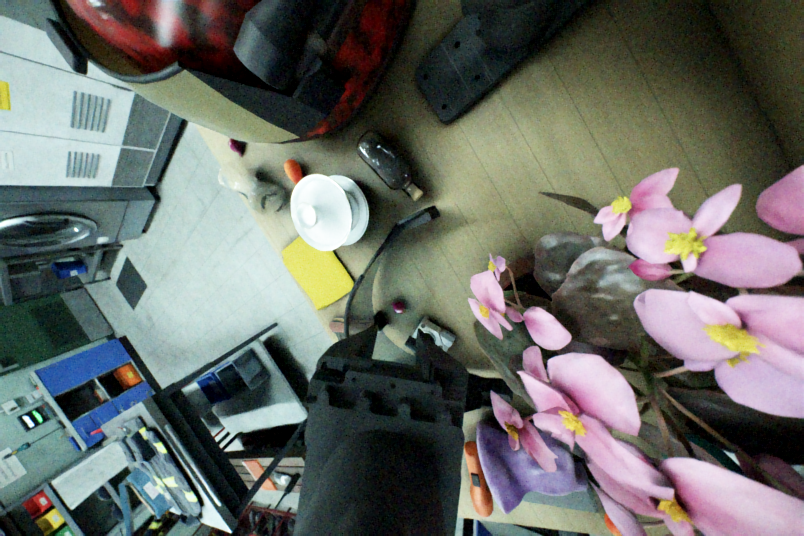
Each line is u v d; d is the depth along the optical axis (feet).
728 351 0.216
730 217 0.620
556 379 0.289
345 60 0.702
